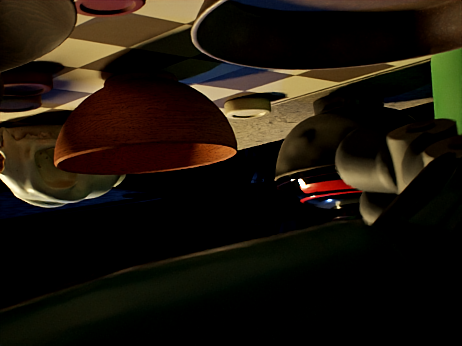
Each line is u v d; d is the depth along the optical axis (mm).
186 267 66
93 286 65
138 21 480
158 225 3649
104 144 540
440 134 104
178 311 62
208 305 63
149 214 3712
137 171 651
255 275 66
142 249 3378
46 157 718
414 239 73
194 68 588
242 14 459
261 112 705
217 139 560
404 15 489
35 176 700
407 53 499
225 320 63
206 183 3441
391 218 78
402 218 77
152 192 1751
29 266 2690
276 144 5572
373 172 111
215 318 63
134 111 544
